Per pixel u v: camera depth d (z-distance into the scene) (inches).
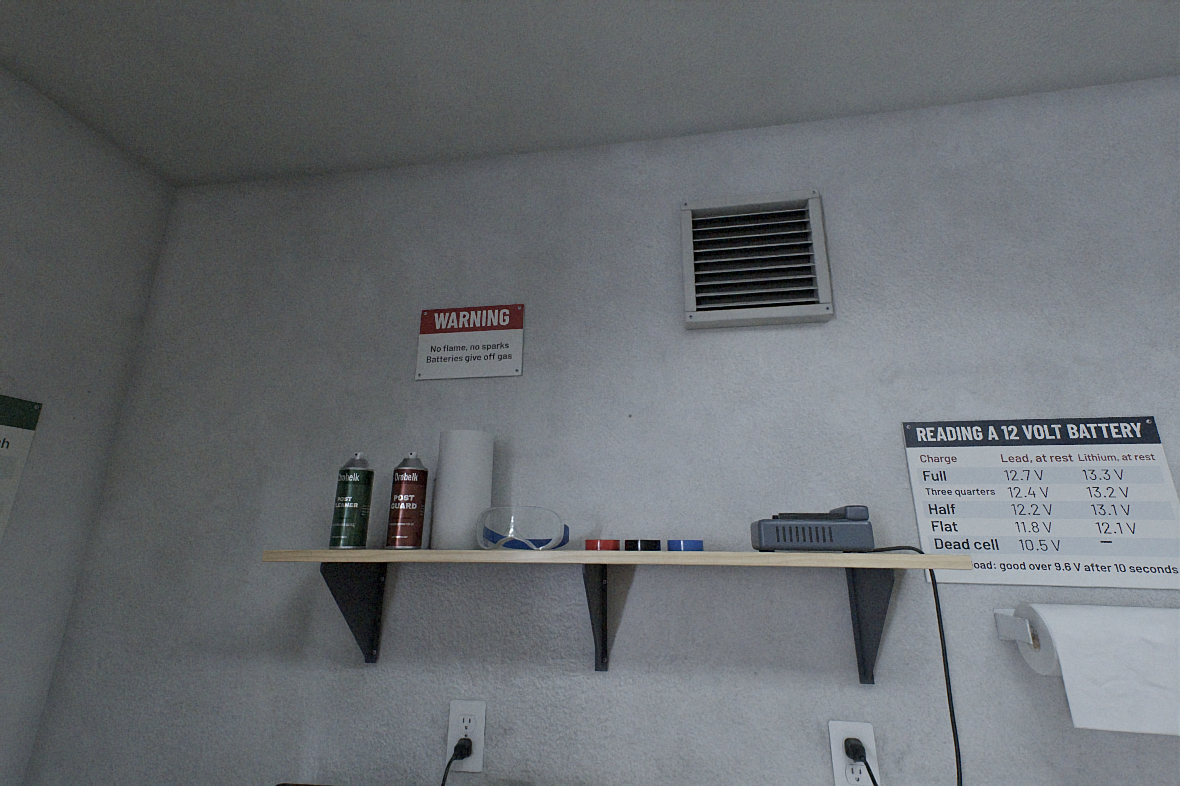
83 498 51.60
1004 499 40.61
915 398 43.62
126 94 49.65
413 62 45.79
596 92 48.56
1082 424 41.15
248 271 57.55
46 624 48.50
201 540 50.13
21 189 47.95
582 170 54.41
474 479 42.64
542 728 41.50
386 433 50.09
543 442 47.50
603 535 44.57
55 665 49.09
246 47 44.76
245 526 49.82
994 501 40.67
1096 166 46.36
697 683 40.66
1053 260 44.84
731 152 52.26
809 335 46.32
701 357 47.30
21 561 46.86
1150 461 39.86
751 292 46.33
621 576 43.50
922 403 43.44
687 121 51.77
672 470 45.10
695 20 42.04
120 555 51.00
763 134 52.23
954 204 47.40
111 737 46.58
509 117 51.41
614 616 42.79
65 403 50.42
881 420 43.58
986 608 39.11
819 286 45.51
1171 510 38.88
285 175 59.81
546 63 45.73
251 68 46.67
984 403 42.74
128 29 43.53
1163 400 40.93
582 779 40.19
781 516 35.96
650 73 46.63
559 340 49.86
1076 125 47.58
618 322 49.41
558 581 44.17
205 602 48.47
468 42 43.95
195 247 59.52
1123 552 38.63
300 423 51.77
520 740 41.52
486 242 53.93
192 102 50.33
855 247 47.77
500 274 52.71
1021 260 45.24
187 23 42.89
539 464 47.03
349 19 42.24
